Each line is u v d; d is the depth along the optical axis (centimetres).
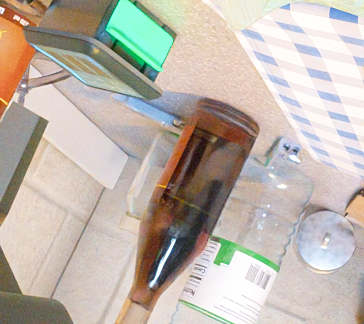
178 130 95.5
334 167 80.7
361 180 86.5
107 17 65.5
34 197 116.8
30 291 123.9
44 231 121.8
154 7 67.0
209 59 72.7
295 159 86.5
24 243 118.4
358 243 115.9
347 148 72.9
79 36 64.9
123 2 66.0
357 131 67.9
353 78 58.5
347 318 117.2
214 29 65.7
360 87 59.5
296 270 120.7
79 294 127.9
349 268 119.0
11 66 77.4
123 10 66.1
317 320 118.1
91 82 72.5
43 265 124.6
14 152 14.4
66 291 128.5
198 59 74.0
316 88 62.5
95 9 66.4
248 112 82.0
